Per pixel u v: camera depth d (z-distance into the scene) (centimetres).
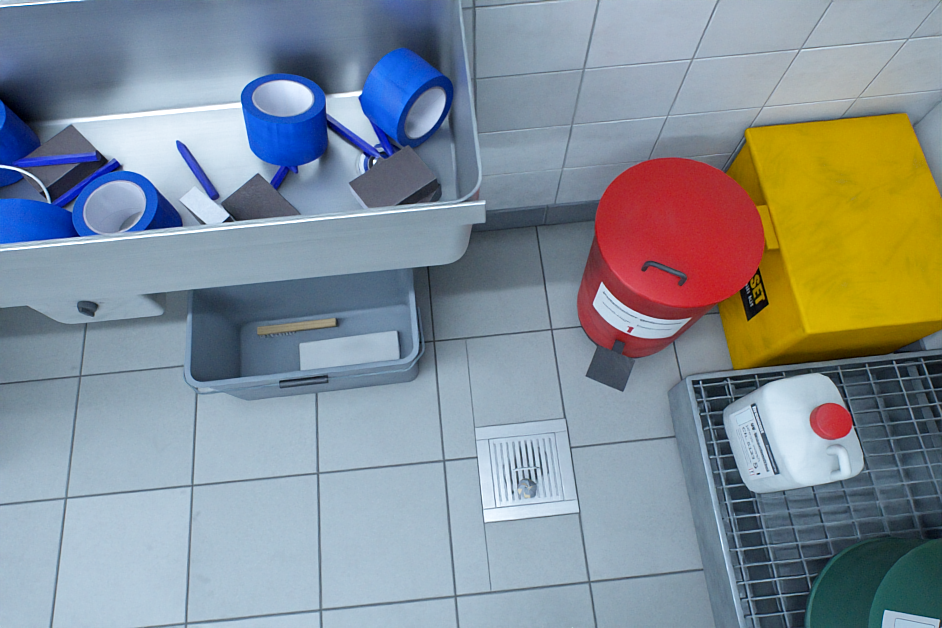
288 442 144.4
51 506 140.5
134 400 148.5
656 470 140.7
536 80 110.3
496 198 147.5
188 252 69.8
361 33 83.0
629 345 137.8
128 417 147.1
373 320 153.8
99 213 80.9
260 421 146.2
